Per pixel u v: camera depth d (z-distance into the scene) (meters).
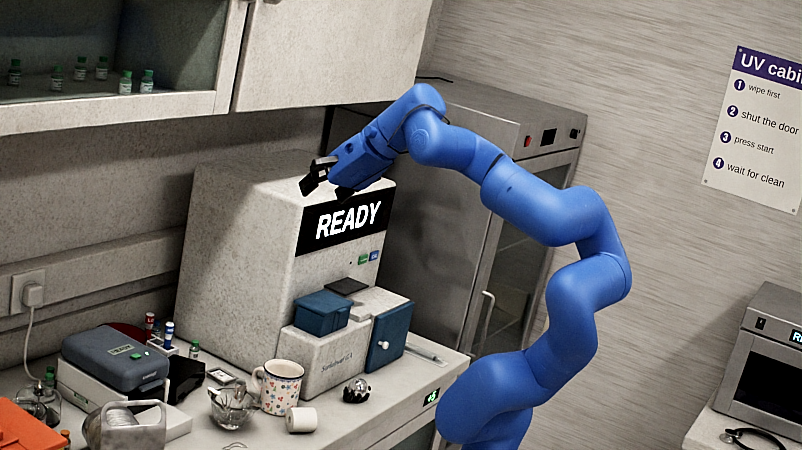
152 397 1.800
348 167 1.690
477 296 2.516
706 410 2.430
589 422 3.025
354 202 2.150
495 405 1.490
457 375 2.580
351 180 1.729
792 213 2.615
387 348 2.283
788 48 2.551
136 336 2.047
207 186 2.084
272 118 2.457
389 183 2.285
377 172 1.724
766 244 2.669
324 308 2.040
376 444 2.164
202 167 2.086
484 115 2.426
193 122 2.188
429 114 1.596
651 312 2.873
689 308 2.812
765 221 2.661
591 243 1.526
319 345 2.013
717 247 2.743
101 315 2.085
